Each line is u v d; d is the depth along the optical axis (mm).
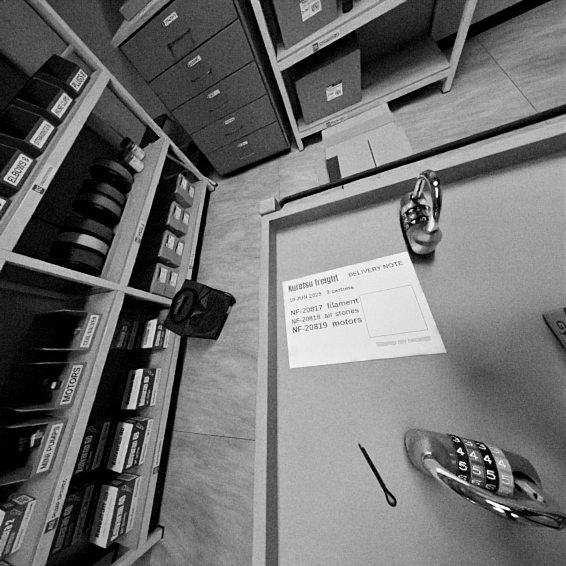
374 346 189
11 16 1093
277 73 1153
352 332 200
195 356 1291
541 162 190
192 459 1068
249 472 945
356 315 204
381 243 221
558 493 125
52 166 820
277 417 199
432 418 158
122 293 992
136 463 979
